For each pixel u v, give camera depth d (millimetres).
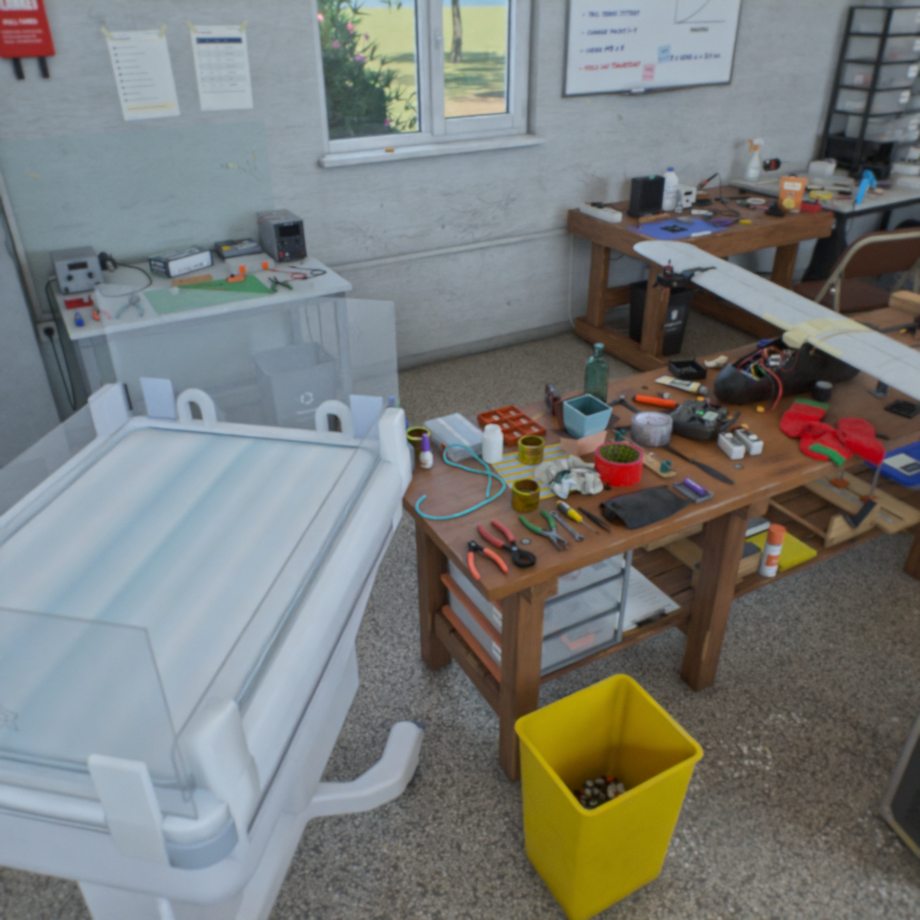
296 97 3356
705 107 4409
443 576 2160
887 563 2783
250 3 3120
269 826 1065
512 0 3699
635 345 4161
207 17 3071
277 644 1086
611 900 1741
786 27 4434
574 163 4160
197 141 3247
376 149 3691
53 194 3084
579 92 3974
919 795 1804
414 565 2795
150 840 879
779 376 2200
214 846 888
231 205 3422
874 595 2639
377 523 1377
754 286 2518
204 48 3111
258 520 1330
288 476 1449
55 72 2916
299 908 1761
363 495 1422
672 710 2230
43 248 3149
